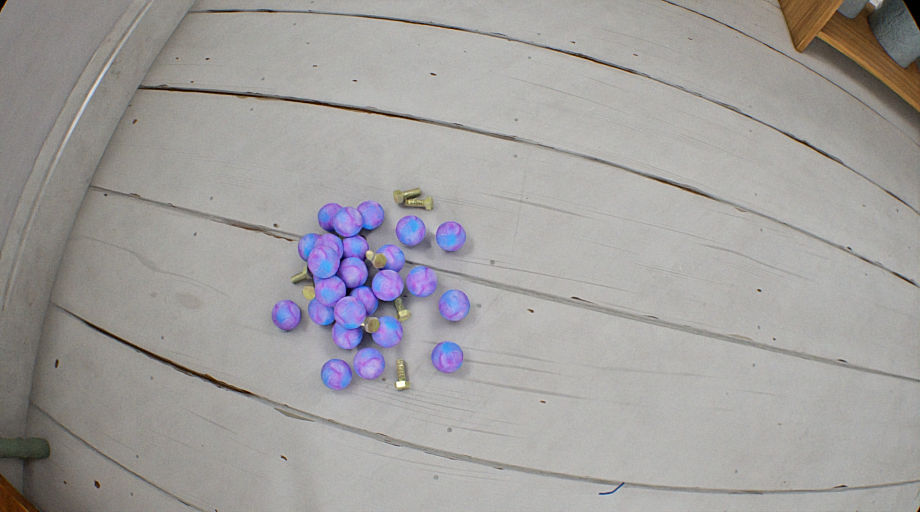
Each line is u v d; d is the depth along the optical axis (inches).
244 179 23.51
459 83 25.42
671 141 24.85
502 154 24.16
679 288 22.38
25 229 18.19
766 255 23.06
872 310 22.26
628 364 21.26
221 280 21.92
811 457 19.66
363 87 25.24
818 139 25.83
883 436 19.71
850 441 19.79
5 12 11.57
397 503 19.28
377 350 21.23
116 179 23.51
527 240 22.87
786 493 19.17
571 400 20.77
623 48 26.77
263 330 21.30
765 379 21.04
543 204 23.43
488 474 19.77
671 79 26.23
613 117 25.12
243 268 22.13
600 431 20.36
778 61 27.81
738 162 24.72
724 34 28.07
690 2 28.90
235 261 22.22
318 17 26.97
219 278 21.95
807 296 22.43
